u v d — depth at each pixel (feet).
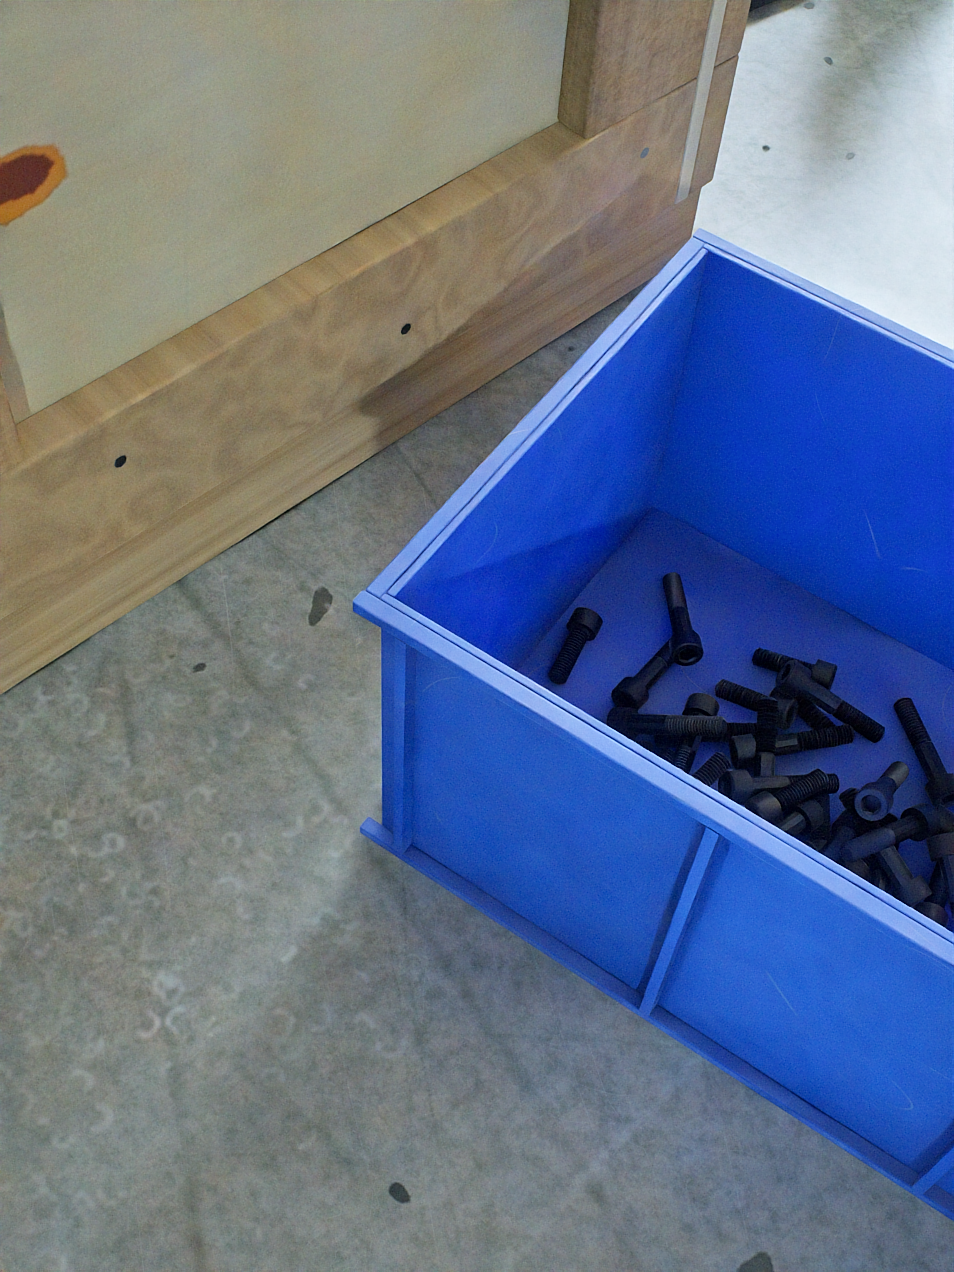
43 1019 1.771
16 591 1.863
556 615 2.081
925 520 1.926
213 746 1.984
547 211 2.132
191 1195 1.668
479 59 1.913
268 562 2.154
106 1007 1.783
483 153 2.045
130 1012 1.781
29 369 1.721
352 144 1.852
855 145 2.732
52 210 1.594
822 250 2.571
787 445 1.978
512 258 2.148
